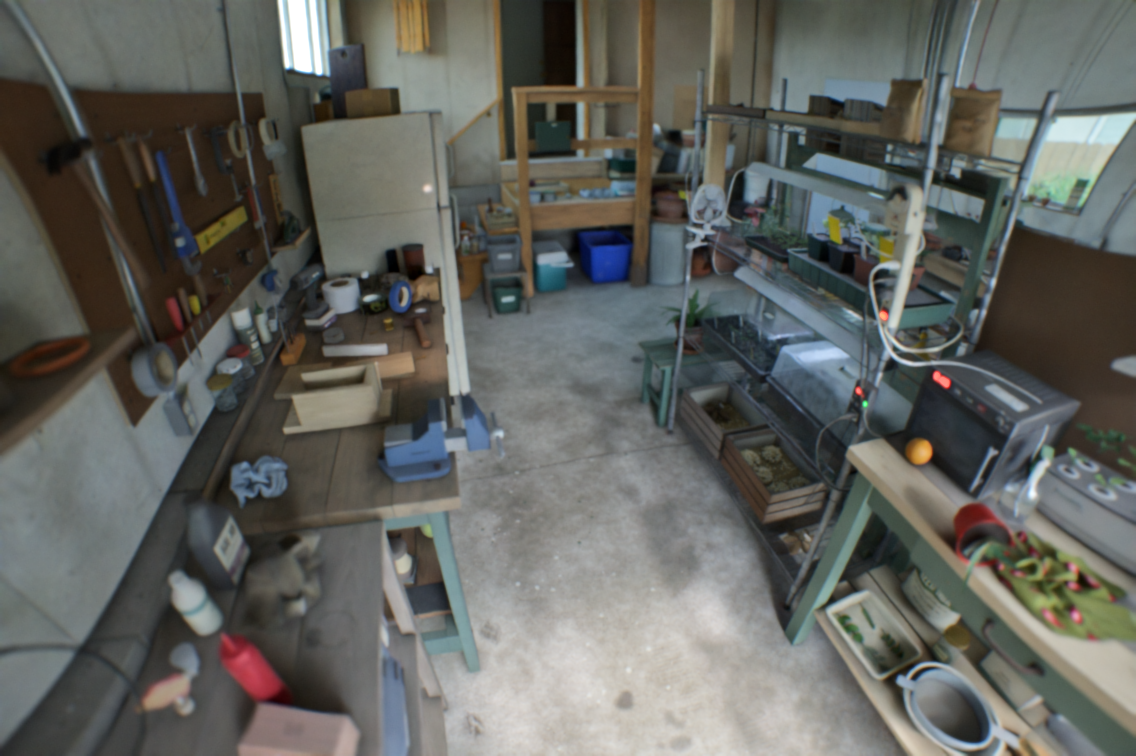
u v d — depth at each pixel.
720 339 2.252
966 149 1.060
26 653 0.608
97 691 0.632
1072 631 0.728
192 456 1.170
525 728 1.407
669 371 2.648
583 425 2.847
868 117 1.649
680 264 4.650
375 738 0.641
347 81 2.466
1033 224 2.685
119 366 0.890
